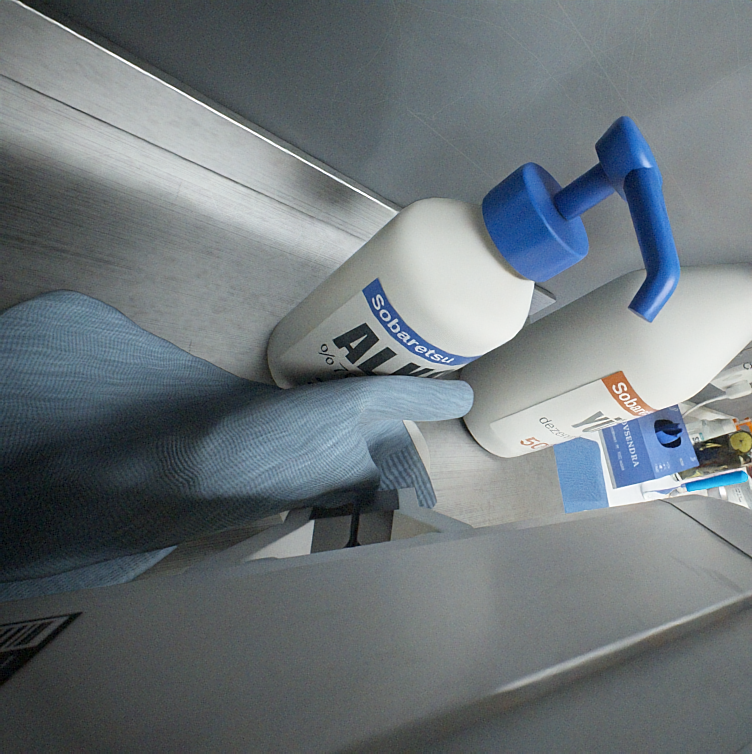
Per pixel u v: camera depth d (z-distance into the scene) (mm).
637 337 154
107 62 113
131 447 79
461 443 198
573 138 180
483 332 110
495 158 181
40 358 89
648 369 155
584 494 435
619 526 81
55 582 83
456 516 177
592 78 156
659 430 562
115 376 99
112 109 124
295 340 125
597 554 69
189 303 126
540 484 237
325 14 120
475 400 197
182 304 124
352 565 59
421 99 149
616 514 86
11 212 102
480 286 104
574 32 139
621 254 277
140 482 73
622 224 246
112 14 110
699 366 156
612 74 156
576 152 187
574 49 145
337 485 93
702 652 52
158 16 112
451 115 158
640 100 169
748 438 662
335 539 90
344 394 94
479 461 203
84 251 110
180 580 52
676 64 158
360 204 179
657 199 82
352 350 115
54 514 67
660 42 149
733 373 670
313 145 157
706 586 63
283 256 160
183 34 117
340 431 90
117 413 92
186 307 125
